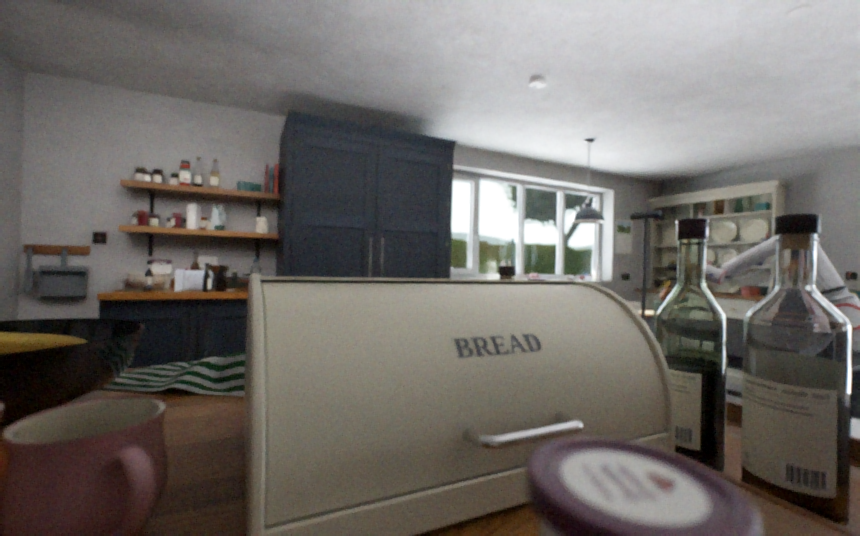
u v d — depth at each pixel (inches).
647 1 69.35
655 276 205.54
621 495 5.28
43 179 103.01
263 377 9.86
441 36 81.49
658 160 166.70
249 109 122.87
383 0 70.80
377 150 117.46
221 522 11.55
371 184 116.78
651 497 5.25
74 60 95.54
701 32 77.89
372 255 117.16
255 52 89.39
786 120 120.75
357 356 11.32
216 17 76.98
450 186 128.16
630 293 200.30
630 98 108.08
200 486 13.37
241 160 122.96
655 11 71.94
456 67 94.10
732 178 178.73
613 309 17.22
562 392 13.59
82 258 106.52
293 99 114.70
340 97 112.69
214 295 98.70
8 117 95.00
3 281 94.72
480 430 11.97
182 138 116.08
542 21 75.62
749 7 70.51
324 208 111.33
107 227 108.73
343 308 12.52
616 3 70.03
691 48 83.43
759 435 15.70
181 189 108.09
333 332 11.58
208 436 17.19
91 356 18.24
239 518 11.75
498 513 12.31
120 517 9.73
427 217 125.14
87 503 9.27
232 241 122.15
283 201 110.33
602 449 6.63
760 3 69.45
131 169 110.90
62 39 86.61
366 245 116.34
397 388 11.27
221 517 11.78
